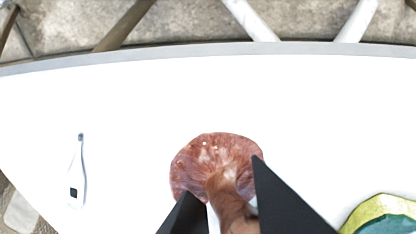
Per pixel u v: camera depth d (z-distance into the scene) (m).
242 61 0.167
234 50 0.171
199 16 0.930
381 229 0.230
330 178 0.228
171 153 0.230
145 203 0.290
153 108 0.200
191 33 0.977
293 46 0.167
